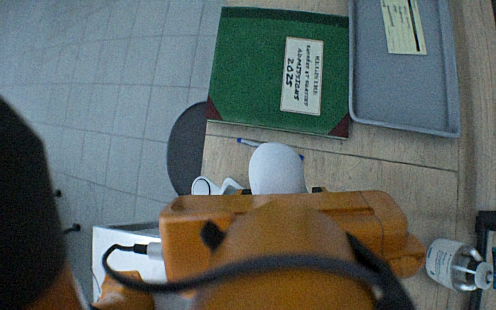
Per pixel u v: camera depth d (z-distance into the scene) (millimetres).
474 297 399
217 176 530
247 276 71
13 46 2030
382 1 522
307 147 512
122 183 1567
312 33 517
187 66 1597
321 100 497
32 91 1847
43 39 1910
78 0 1877
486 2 486
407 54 501
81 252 1558
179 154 932
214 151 538
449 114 471
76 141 1673
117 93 1659
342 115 488
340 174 496
